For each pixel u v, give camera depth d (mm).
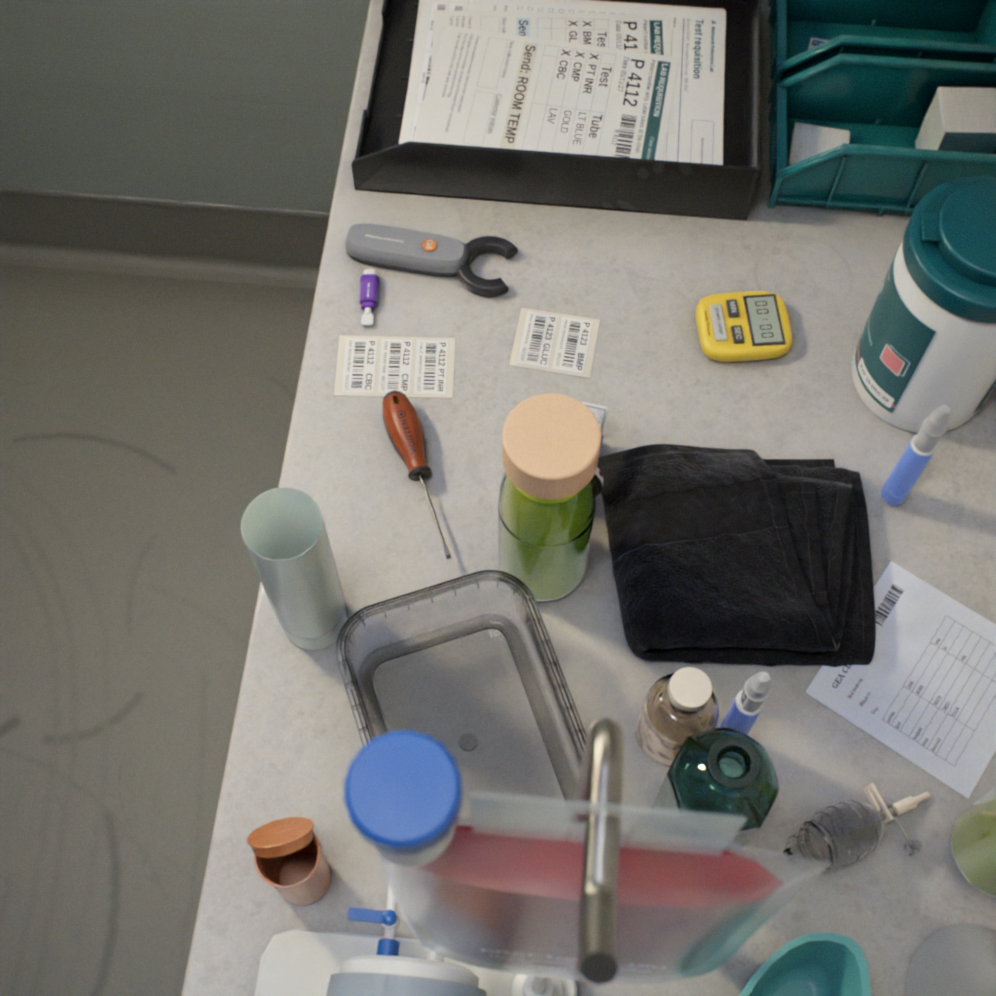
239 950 852
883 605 961
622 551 952
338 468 1009
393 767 288
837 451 1019
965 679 936
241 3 1647
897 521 992
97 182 1991
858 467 1013
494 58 1187
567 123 1154
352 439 1020
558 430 799
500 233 1110
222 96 1799
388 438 1021
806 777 905
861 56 1096
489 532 986
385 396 1016
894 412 1011
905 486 964
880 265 1098
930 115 1110
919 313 910
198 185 1975
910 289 906
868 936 859
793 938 858
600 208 1120
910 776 906
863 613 942
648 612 917
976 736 918
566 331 1065
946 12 1190
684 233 1111
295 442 1019
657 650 930
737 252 1103
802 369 1052
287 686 931
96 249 2140
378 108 1165
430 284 1086
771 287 1087
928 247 886
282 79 1759
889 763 910
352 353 1054
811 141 1137
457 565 974
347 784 286
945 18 1196
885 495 988
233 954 851
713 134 1151
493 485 1003
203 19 1677
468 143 1143
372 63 1194
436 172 1098
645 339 1063
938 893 871
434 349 1057
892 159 1062
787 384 1045
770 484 970
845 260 1100
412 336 1063
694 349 1059
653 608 917
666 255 1101
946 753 912
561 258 1099
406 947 834
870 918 864
